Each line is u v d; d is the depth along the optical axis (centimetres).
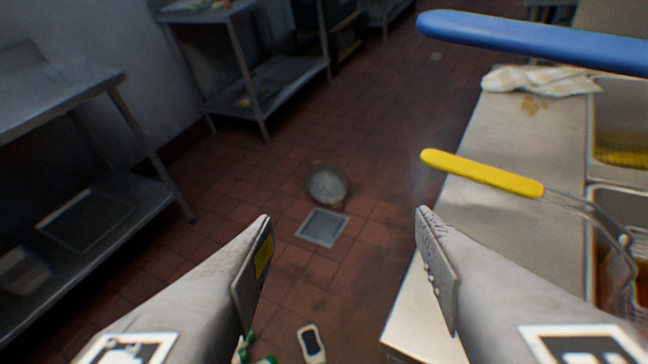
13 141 164.1
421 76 282.6
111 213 170.2
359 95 275.2
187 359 7.0
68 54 175.2
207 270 9.8
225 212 193.9
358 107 260.6
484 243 46.7
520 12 356.1
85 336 147.6
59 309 161.1
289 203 190.7
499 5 383.5
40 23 162.6
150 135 225.5
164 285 161.5
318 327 133.3
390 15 357.9
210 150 248.4
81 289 168.2
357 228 168.5
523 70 77.0
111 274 172.4
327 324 133.6
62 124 180.2
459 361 36.1
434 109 240.4
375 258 153.1
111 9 187.7
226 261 10.2
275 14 303.8
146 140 154.2
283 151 231.6
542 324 6.6
